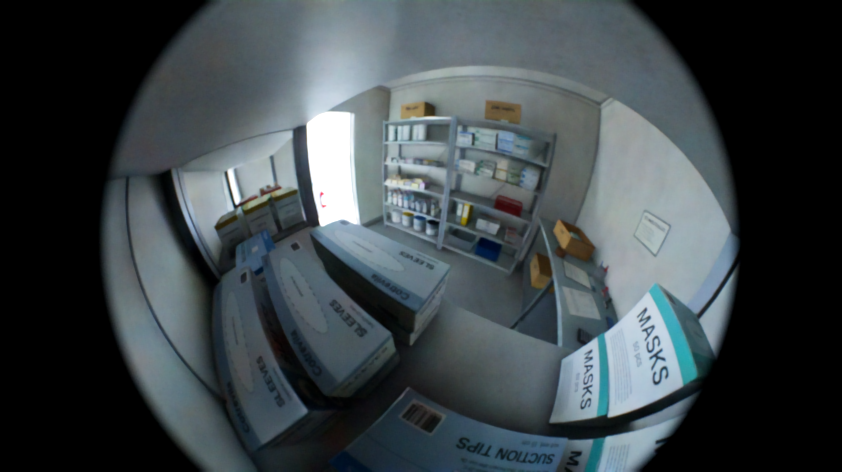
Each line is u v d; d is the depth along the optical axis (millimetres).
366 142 2128
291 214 404
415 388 122
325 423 51
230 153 180
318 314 101
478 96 1370
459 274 1966
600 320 368
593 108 555
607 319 344
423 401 72
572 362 94
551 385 92
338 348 81
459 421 55
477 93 1351
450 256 2281
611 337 54
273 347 67
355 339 90
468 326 198
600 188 815
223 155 156
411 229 2657
